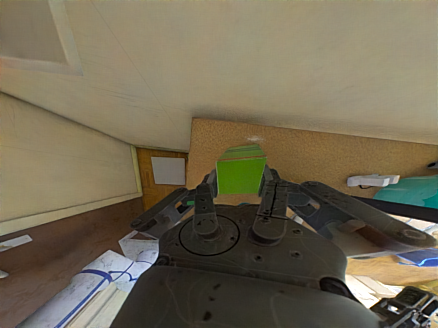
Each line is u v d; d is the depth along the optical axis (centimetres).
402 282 189.6
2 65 13.0
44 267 54.5
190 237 5.9
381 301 18.0
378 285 168.9
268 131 35.6
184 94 28.3
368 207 5.2
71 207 60.0
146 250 84.7
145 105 35.0
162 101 32.1
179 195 9.0
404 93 21.6
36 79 28.7
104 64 22.3
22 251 46.6
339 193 6.1
